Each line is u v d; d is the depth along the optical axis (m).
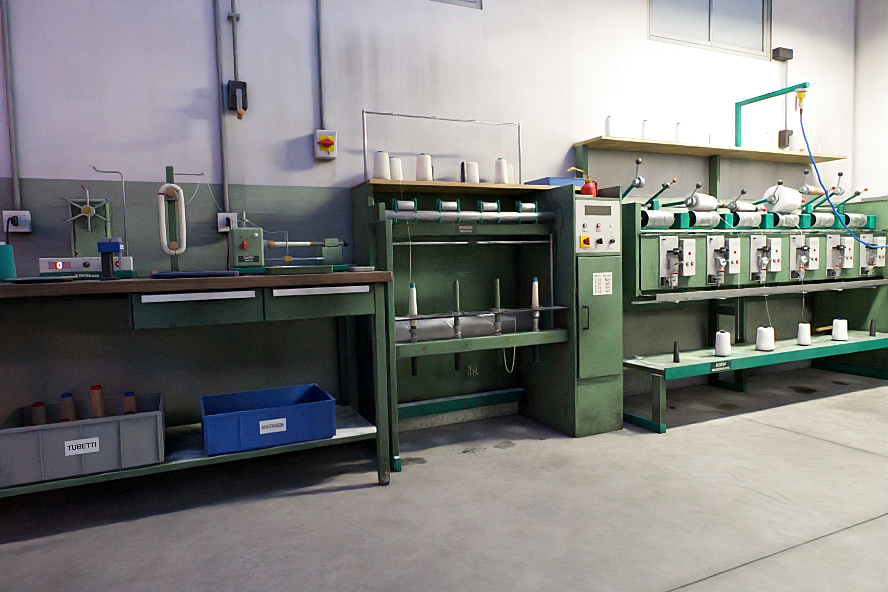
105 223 2.311
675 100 3.809
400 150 3.020
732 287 4.055
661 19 3.760
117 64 2.466
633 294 3.067
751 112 4.117
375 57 2.940
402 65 3.003
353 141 2.913
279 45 2.741
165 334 2.593
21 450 1.912
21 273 2.358
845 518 1.970
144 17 2.500
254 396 2.558
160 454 2.086
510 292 3.314
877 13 4.428
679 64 3.809
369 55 2.927
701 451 2.668
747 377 4.208
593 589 1.589
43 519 2.121
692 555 1.754
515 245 3.314
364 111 2.748
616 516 2.028
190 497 2.288
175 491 2.353
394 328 2.499
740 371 3.774
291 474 2.509
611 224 2.928
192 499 2.268
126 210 2.506
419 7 3.027
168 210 2.449
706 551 1.775
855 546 1.783
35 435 1.926
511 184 2.943
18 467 1.911
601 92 3.551
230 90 2.599
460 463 2.592
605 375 2.950
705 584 1.599
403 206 2.605
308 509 2.150
